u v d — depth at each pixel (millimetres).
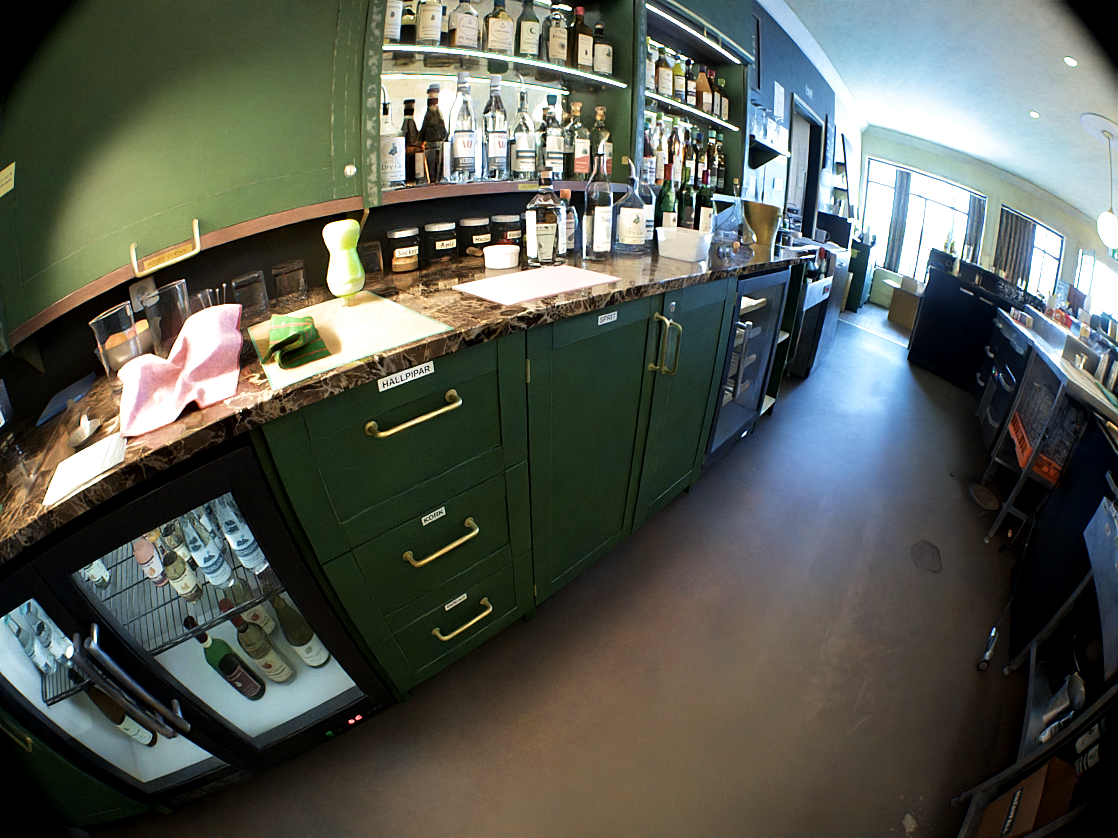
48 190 213
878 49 1717
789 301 1941
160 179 424
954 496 1609
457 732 878
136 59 227
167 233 486
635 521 1367
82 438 332
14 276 209
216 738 492
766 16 1693
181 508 398
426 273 959
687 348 1177
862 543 1419
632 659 1092
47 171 189
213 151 483
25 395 363
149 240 460
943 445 2022
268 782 617
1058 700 354
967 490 1642
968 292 2471
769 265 1355
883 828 484
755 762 778
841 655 1019
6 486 201
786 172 2628
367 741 810
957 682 795
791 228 4200
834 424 2202
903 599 1153
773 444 2021
